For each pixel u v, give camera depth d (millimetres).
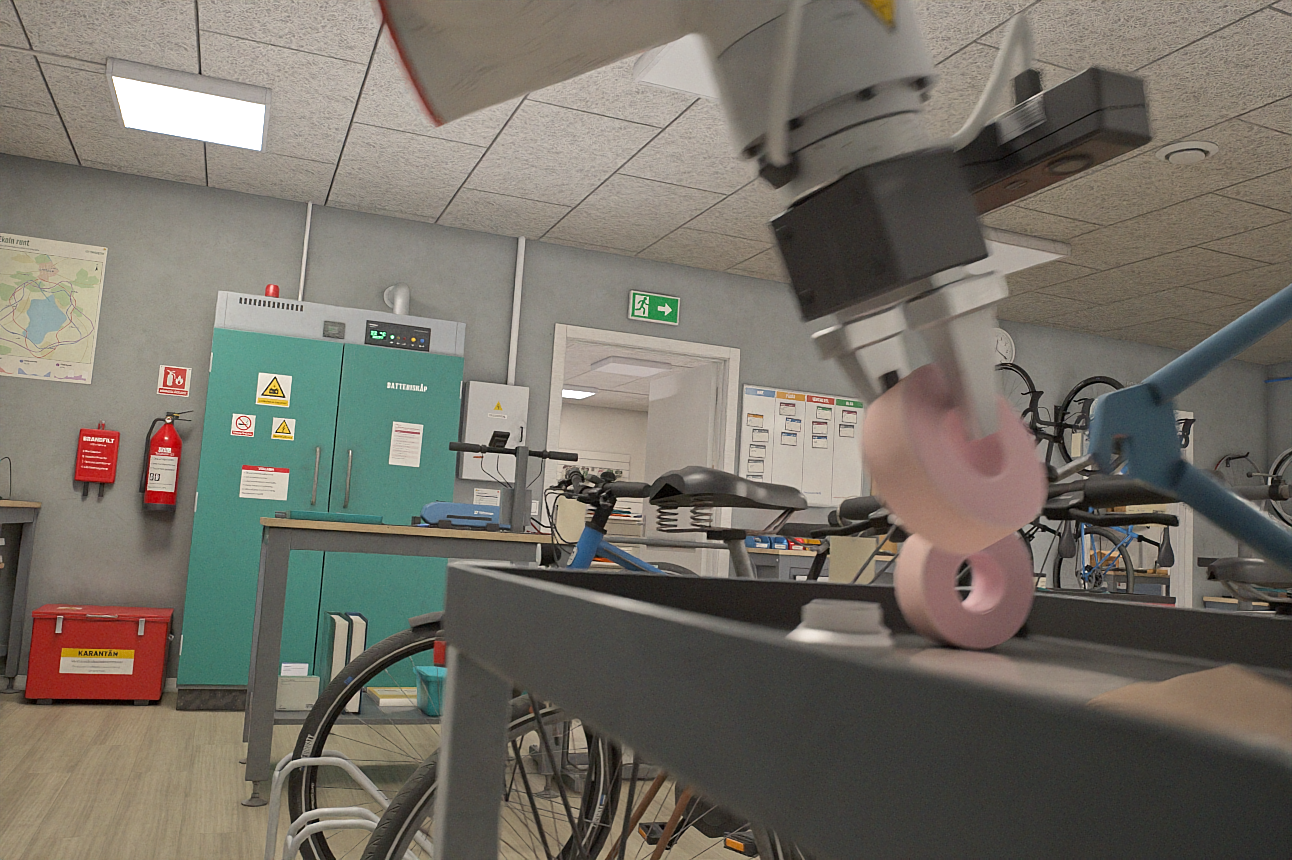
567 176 4952
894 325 418
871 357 411
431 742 4384
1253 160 4221
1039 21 3252
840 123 366
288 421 4930
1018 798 141
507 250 6004
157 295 5298
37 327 5083
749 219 5432
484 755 523
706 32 385
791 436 6579
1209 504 497
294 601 4877
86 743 3928
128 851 2724
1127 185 4597
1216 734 115
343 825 1727
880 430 376
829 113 367
